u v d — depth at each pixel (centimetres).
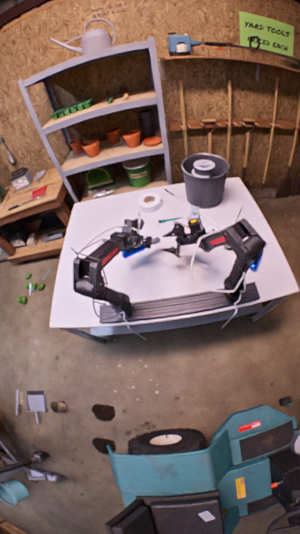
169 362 132.8
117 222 124.2
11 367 129.9
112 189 177.9
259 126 156.2
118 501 51.6
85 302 93.0
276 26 68.3
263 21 67.2
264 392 106.4
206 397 112.6
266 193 231.5
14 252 190.1
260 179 224.5
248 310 127.9
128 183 180.3
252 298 81.7
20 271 200.9
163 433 89.5
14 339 148.7
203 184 104.4
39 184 153.4
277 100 135.8
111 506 46.3
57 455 78.8
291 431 62.2
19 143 138.8
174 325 129.0
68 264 108.6
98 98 126.7
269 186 235.6
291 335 129.0
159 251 106.9
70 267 107.2
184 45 81.6
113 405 113.6
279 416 80.4
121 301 72.3
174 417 105.4
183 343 140.8
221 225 113.0
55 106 119.2
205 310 83.5
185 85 127.3
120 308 79.1
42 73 68.5
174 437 85.2
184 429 91.6
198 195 113.2
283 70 107.0
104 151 141.2
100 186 180.5
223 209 120.7
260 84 123.6
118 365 134.1
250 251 51.5
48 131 102.8
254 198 226.5
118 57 99.4
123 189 175.4
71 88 112.9
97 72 106.9
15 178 144.6
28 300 175.9
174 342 142.1
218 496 31.8
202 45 95.6
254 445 63.0
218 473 47.4
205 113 151.2
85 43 69.4
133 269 102.0
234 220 114.2
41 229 201.4
